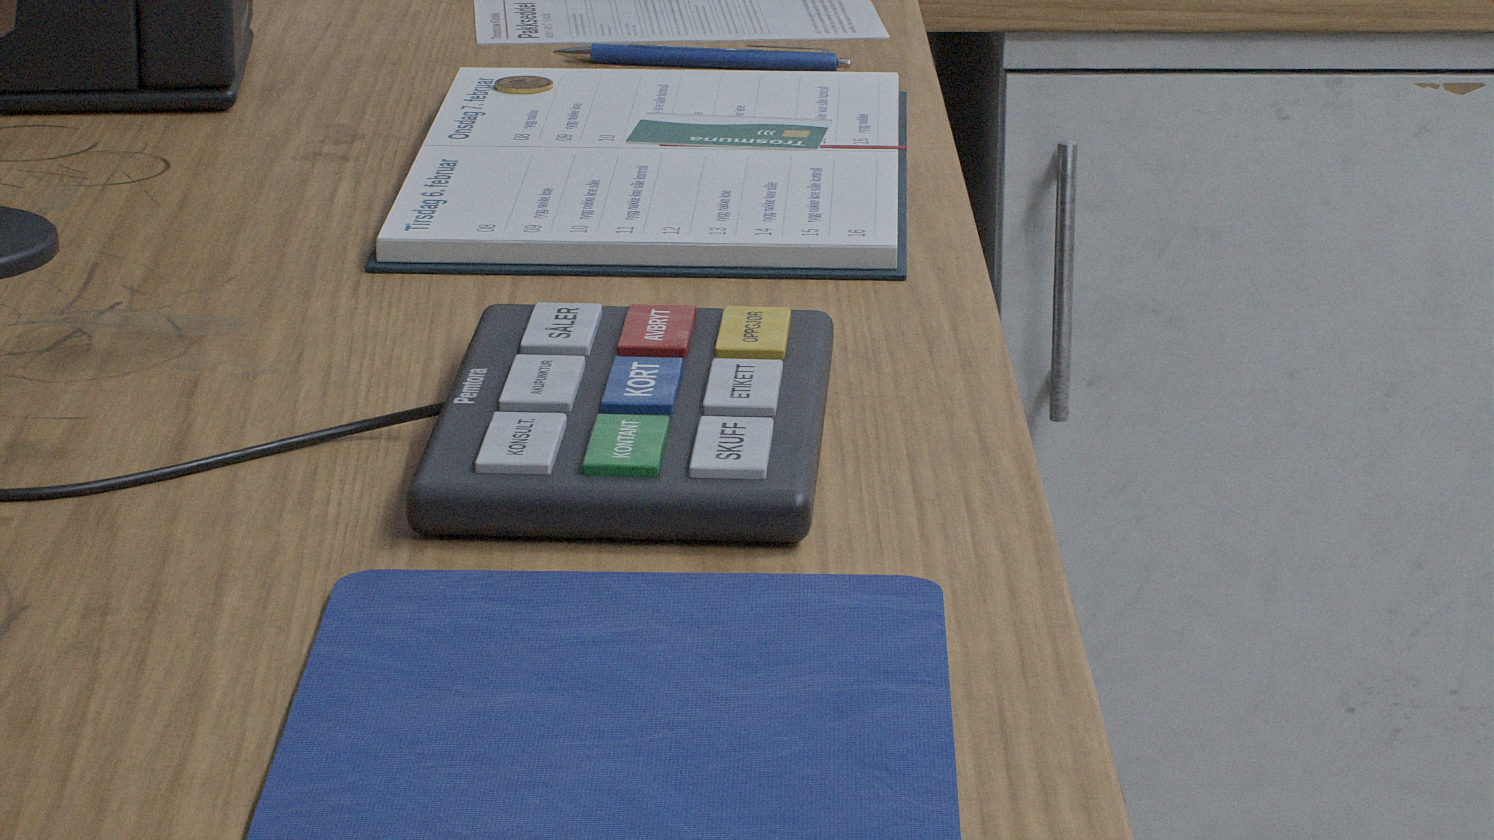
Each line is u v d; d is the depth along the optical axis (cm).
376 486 127.3
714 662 111.5
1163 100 208.1
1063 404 209.8
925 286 149.9
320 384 137.8
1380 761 221.0
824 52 184.4
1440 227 210.6
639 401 128.4
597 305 139.0
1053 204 209.9
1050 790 103.8
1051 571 119.8
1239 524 216.1
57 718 108.3
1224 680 219.2
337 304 147.3
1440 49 207.4
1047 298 211.6
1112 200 209.9
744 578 118.1
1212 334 212.4
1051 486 215.2
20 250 151.3
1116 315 212.0
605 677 110.4
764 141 166.0
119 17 174.4
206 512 124.8
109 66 175.1
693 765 104.4
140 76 175.7
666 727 106.9
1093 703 109.7
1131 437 214.3
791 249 150.9
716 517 121.0
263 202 161.6
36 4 173.9
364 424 131.7
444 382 138.0
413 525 121.8
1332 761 220.9
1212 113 208.4
